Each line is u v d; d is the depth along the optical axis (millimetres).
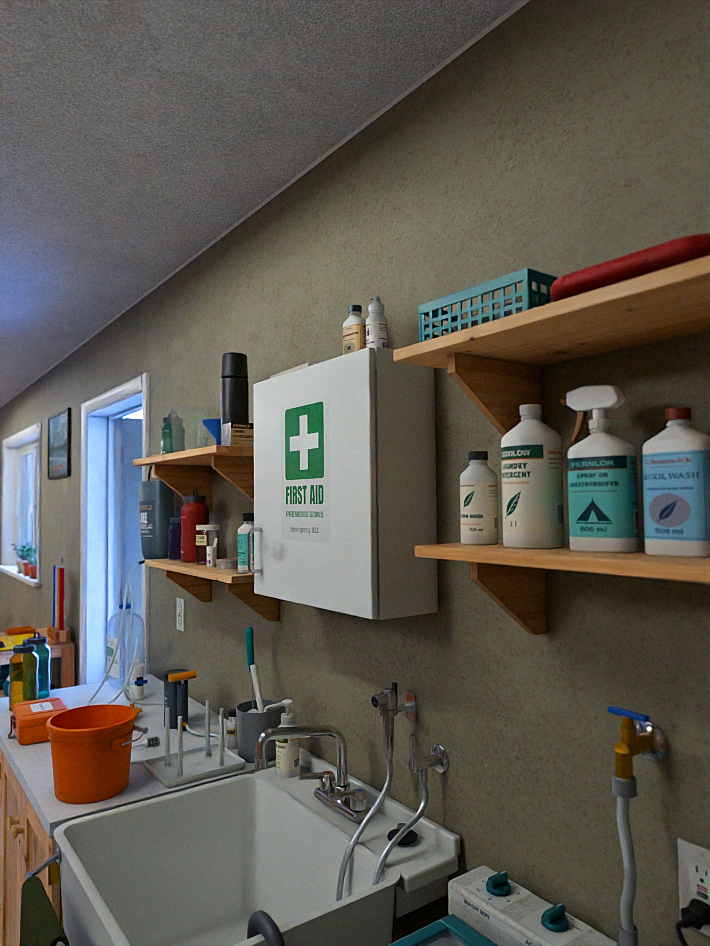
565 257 1120
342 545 1341
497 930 1067
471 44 1304
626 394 1026
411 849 1305
